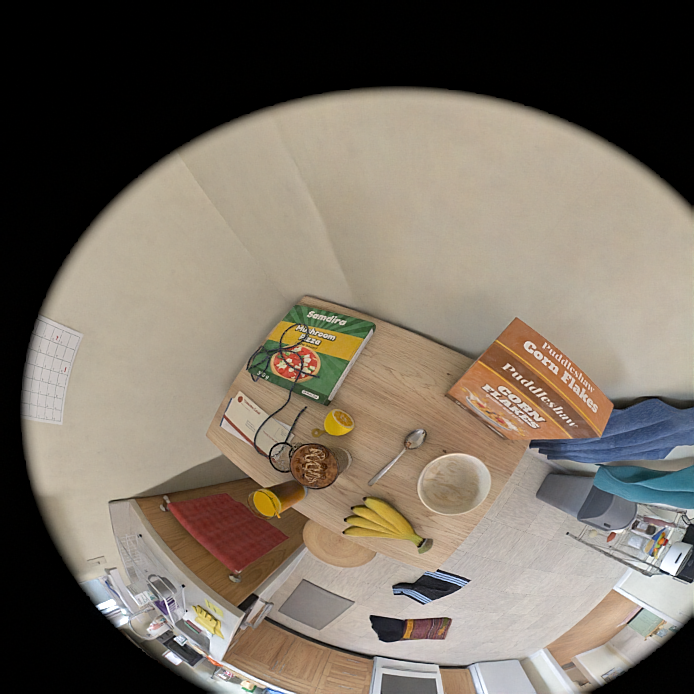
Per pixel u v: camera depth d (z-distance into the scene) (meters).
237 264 0.383
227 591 0.299
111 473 0.216
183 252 0.200
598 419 0.182
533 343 0.198
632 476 0.383
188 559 0.309
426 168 0.090
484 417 0.424
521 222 0.127
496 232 0.160
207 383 0.571
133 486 0.314
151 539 0.253
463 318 0.385
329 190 0.149
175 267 0.214
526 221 0.122
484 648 0.792
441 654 0.802
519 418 0.309
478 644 0.821
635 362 0.195
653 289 0.082
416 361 0.495
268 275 0.512
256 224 0.246
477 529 1.100
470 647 0.815
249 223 0.241
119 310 0.135
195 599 0.215
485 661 0.699
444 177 0.099
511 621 0.885
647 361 0.172
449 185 0.110
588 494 0.688
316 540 0.687
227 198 0.135
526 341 0.198
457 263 0.248
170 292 0.253
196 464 0.657
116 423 0.238
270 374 0.466
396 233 0.227
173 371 0.406
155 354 0.315
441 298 0.355
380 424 0.472
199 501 0.560
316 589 1.007
